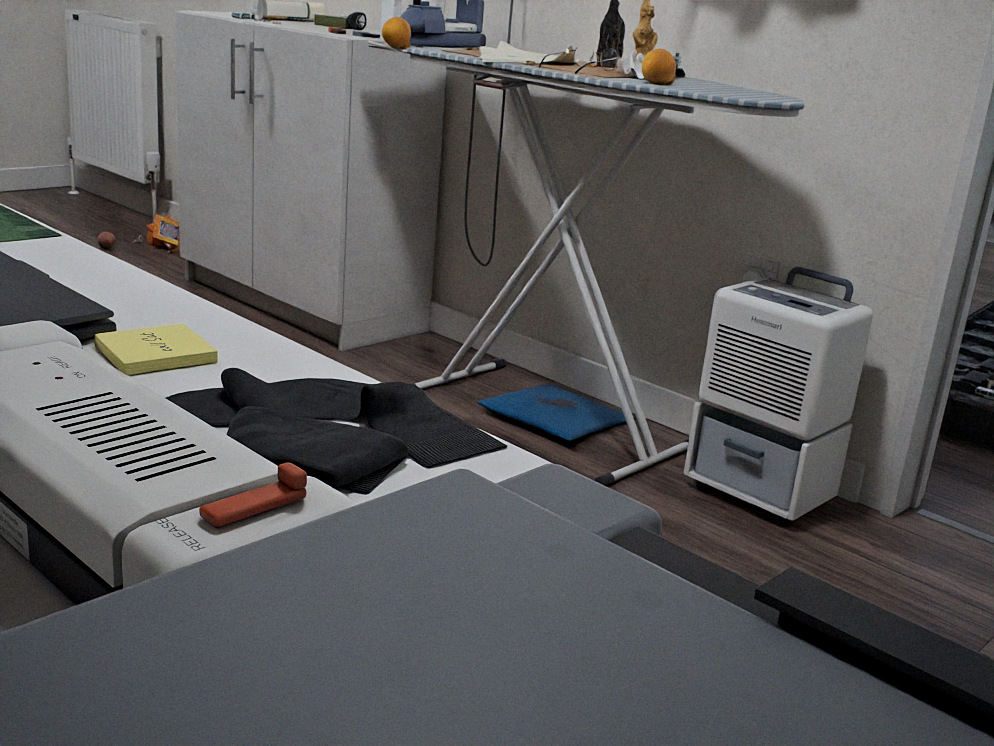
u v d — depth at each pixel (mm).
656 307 2771
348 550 385
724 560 2181
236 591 355
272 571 368
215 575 363
